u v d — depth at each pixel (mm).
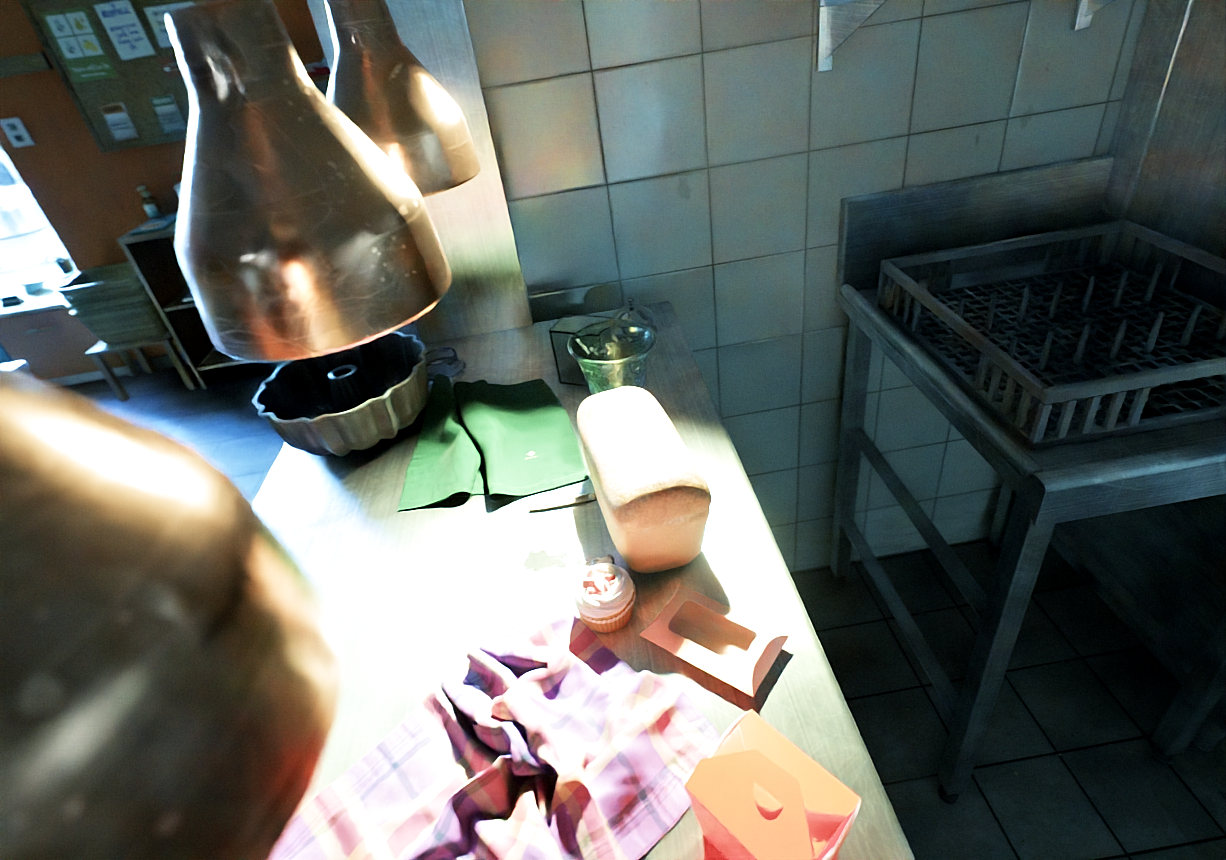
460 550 795
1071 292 1265
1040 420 898
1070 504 862
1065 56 1227
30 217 5711
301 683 192
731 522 774
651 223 1316
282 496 933
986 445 959
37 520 142
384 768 575
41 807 128
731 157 1263
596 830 493
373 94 696
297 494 932
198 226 406
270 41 394
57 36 2828
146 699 145
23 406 157
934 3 1155
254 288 407
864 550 1628
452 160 744
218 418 3152
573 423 988
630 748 537
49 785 129
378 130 697
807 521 1824
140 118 3029
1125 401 973
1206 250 1160
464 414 1001
